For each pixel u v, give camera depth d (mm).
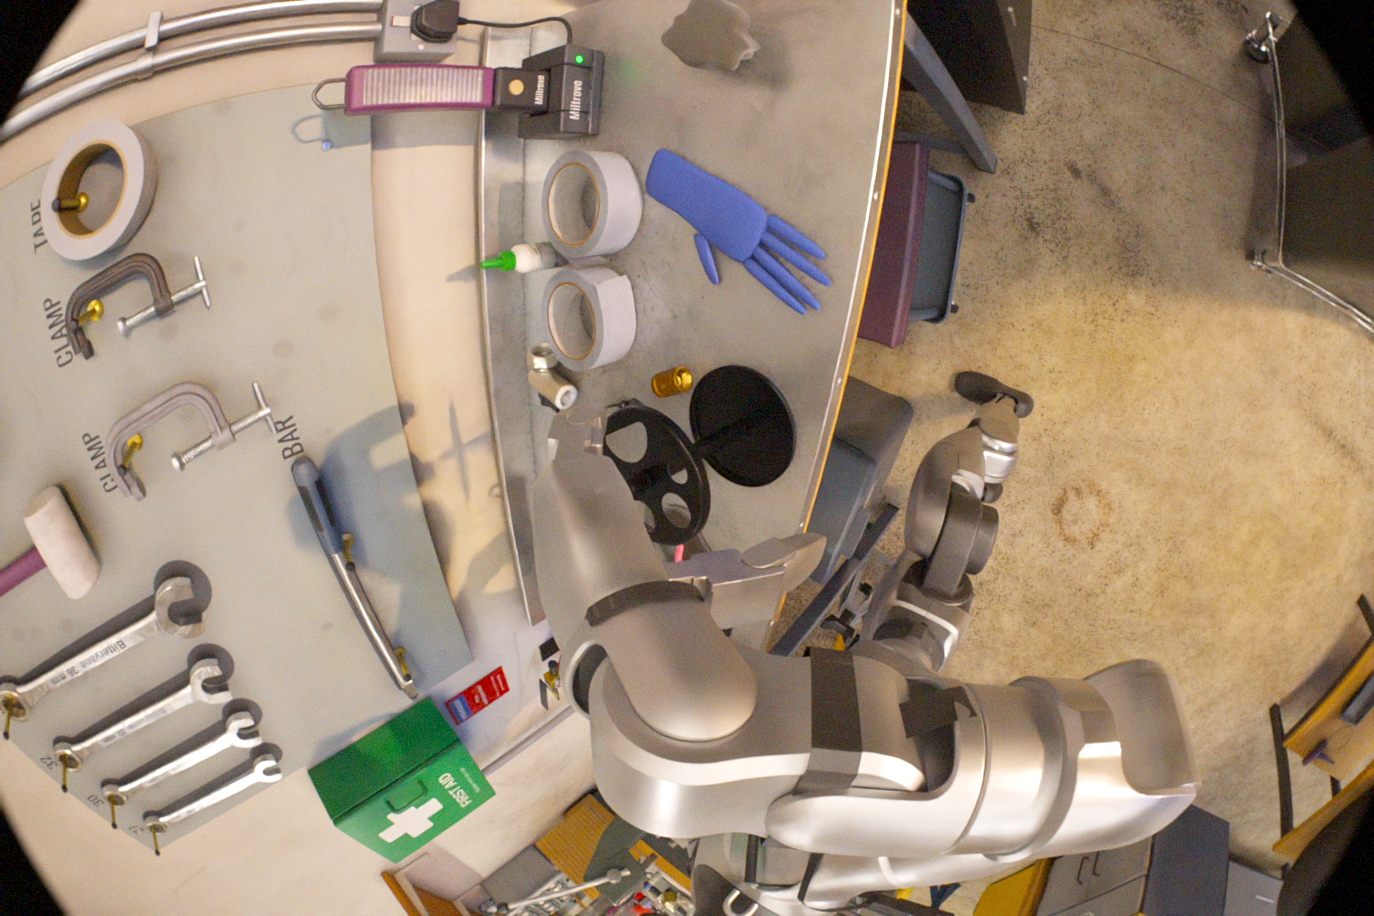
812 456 412
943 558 506
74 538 187
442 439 627
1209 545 684
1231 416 585
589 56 358
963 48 431
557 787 1384
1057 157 679
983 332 963
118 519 257
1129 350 733
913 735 108
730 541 521
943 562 507
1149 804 76
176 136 186
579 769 1454
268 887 512
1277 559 531
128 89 122
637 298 476
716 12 253
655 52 339
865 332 762
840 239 320
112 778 227
